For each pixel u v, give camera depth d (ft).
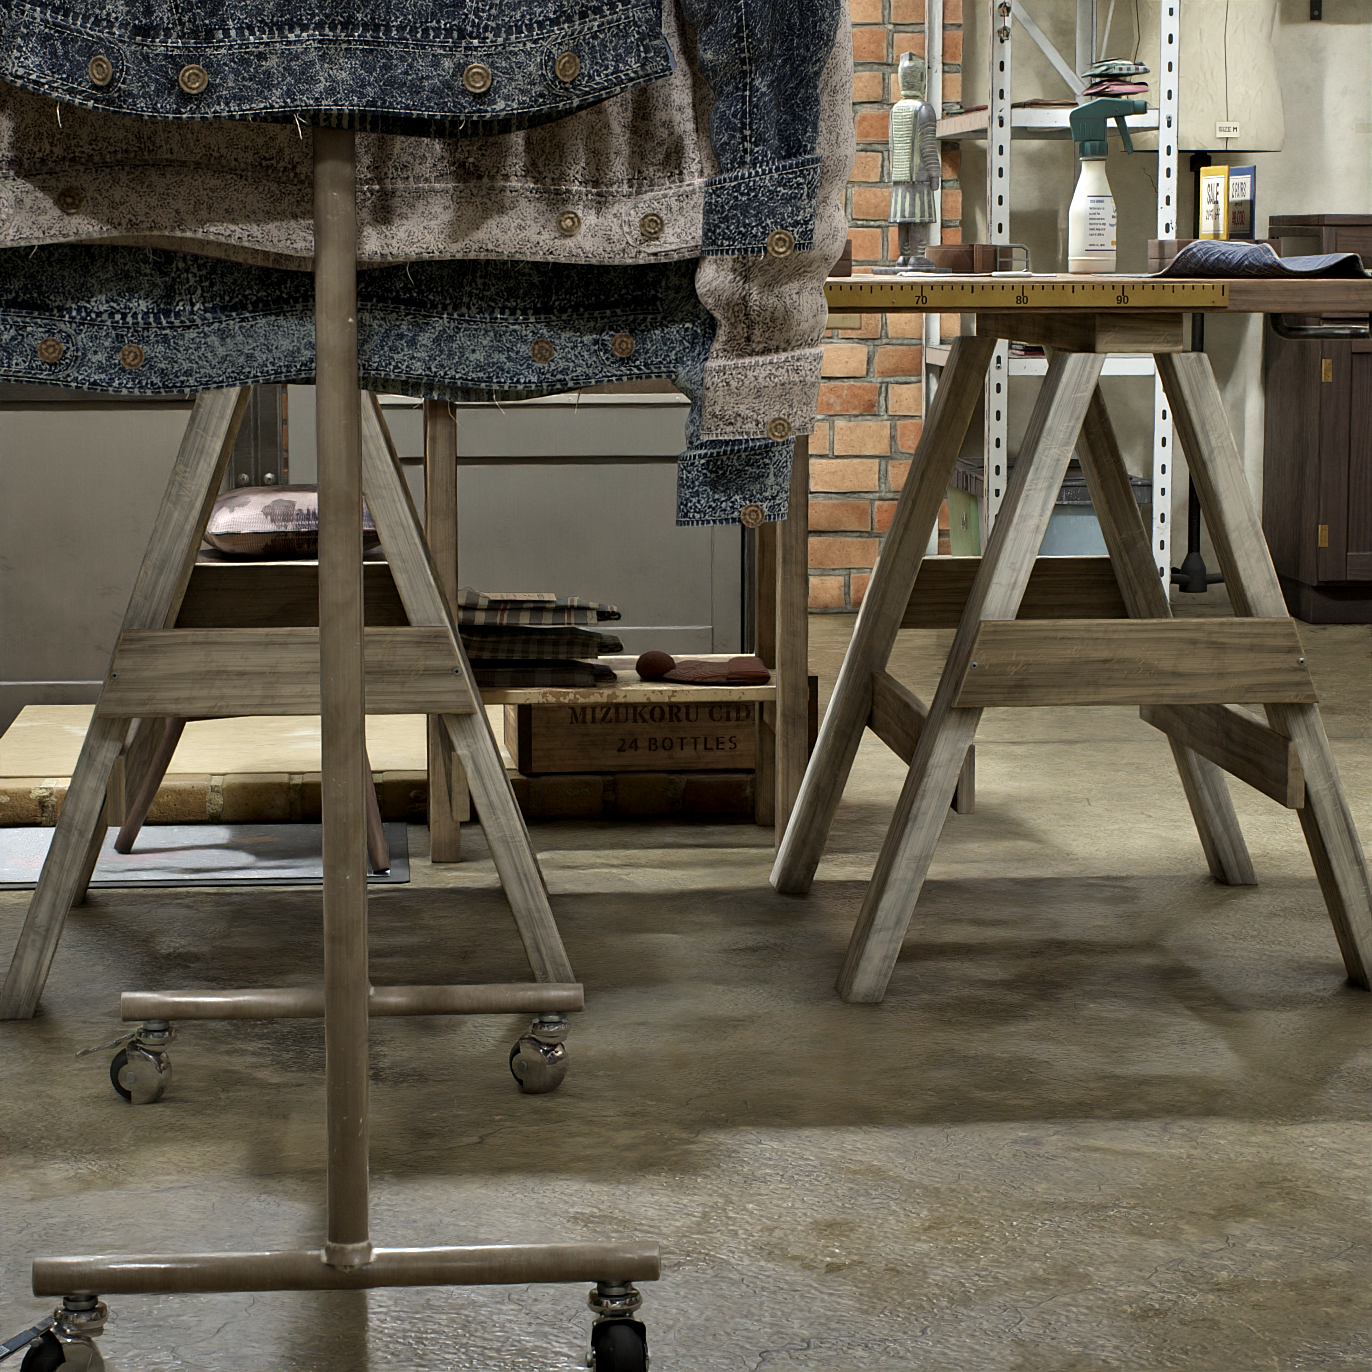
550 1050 10.226
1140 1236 8.779
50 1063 10.642
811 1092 10.272
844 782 13.397
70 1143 9.694
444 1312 8.158
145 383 7.574
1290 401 23.307
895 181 12.979
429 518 13.904
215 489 13.040
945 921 12.866
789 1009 11.387
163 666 11.079
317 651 11.117
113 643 17.570
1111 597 13.687
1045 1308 8.185
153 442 17.462
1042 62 23.658
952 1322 8.079
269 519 13.740
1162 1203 9.081
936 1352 7.861
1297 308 11.221
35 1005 11.249
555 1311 8.165
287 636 11.102
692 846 14.473
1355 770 16.552
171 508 11.080
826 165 7.463
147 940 12.524
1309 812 11.618
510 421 17.583
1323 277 11.972
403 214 7.403
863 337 23.385
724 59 7.087
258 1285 7.482
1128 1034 11.024
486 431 17.579
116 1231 8.829
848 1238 8.763
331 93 7.033
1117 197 23.820
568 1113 10.026
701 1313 8.149
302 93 7.037
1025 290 11.122
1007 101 20.720
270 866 13.899
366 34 7.030
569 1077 10.459
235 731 16.527
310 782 15.032
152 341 7.586
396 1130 9.834
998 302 11.119
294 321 7.610
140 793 14.142
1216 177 13.057
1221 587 24.228
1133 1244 8.709
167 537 11.091
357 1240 7.489
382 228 7.411
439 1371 7.730
